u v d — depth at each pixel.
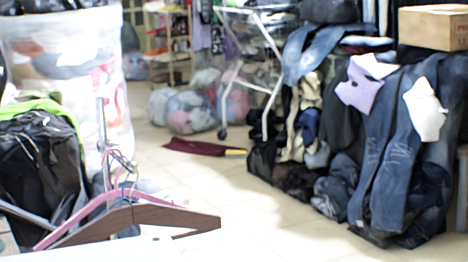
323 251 2.874
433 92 2.837
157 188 3.558
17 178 2.275
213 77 5.195
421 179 2.870
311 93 3.499
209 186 3.737
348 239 2.974
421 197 2.778
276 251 2.903
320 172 3.330
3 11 3.691
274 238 3.034
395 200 2.798
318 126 3.470
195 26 5.954
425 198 2.782
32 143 2.281
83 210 1.315
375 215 2.866
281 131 3.926
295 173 3.554
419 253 2.786
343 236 3.008
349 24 3.564
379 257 2.781
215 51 5.726
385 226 2.828
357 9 3.529
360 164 3.206
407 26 3.103
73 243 1.222
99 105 1.349
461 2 3.472
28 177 2.308
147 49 7.789
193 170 4.017
